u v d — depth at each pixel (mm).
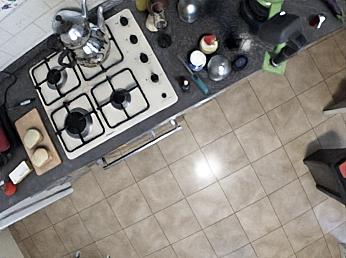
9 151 883
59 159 899
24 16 692
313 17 844
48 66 873
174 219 1788
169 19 884
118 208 1818
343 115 1693
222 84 871
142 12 891
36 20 746
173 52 883
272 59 527
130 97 886
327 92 1702
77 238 1844
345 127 1692
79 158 910
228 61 779
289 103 1724
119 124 875
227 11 868
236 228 1755
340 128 1695
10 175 902
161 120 888
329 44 1697
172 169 1787
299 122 1719
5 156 831
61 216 1852
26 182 928
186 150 1779
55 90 910
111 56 893
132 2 894
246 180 1749
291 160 1725
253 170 1745
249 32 863
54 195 1529
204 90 847
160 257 1796
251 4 779
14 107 920
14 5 617
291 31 404
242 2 836
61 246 1855
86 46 726
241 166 1751
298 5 848
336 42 1692
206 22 874
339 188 1287
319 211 1708
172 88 878
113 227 1821
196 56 832
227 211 1760
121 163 1815
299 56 1716
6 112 934
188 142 1778
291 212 1725
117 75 892
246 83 1747
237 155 1753
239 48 865
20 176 898
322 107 1705
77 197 1841
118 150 1091
